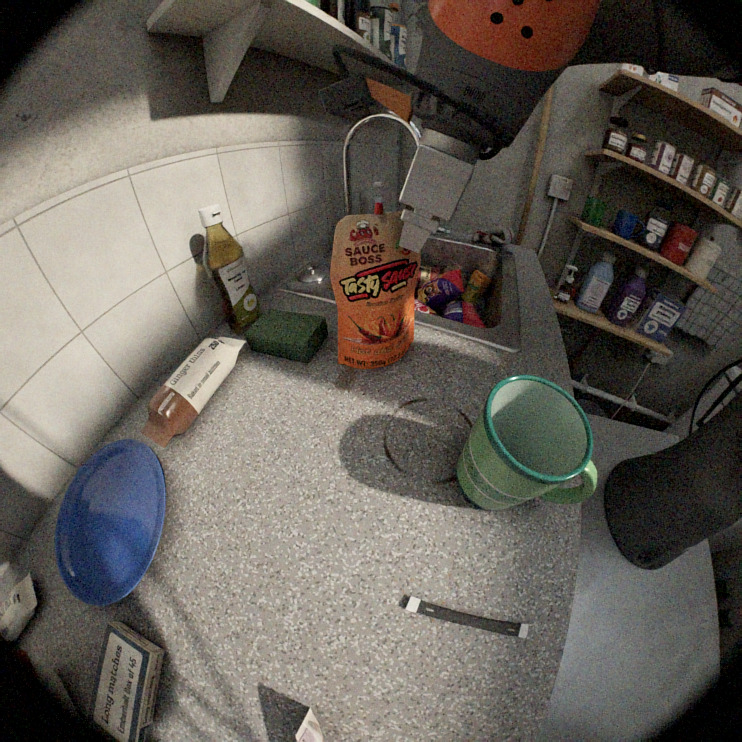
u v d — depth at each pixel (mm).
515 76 89
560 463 159
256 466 233
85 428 203
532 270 607
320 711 78
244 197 358
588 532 288
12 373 105
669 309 605
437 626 132
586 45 79
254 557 168
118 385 249
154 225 237
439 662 109
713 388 514
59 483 160
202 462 229
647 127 359
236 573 155
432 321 408
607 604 193
